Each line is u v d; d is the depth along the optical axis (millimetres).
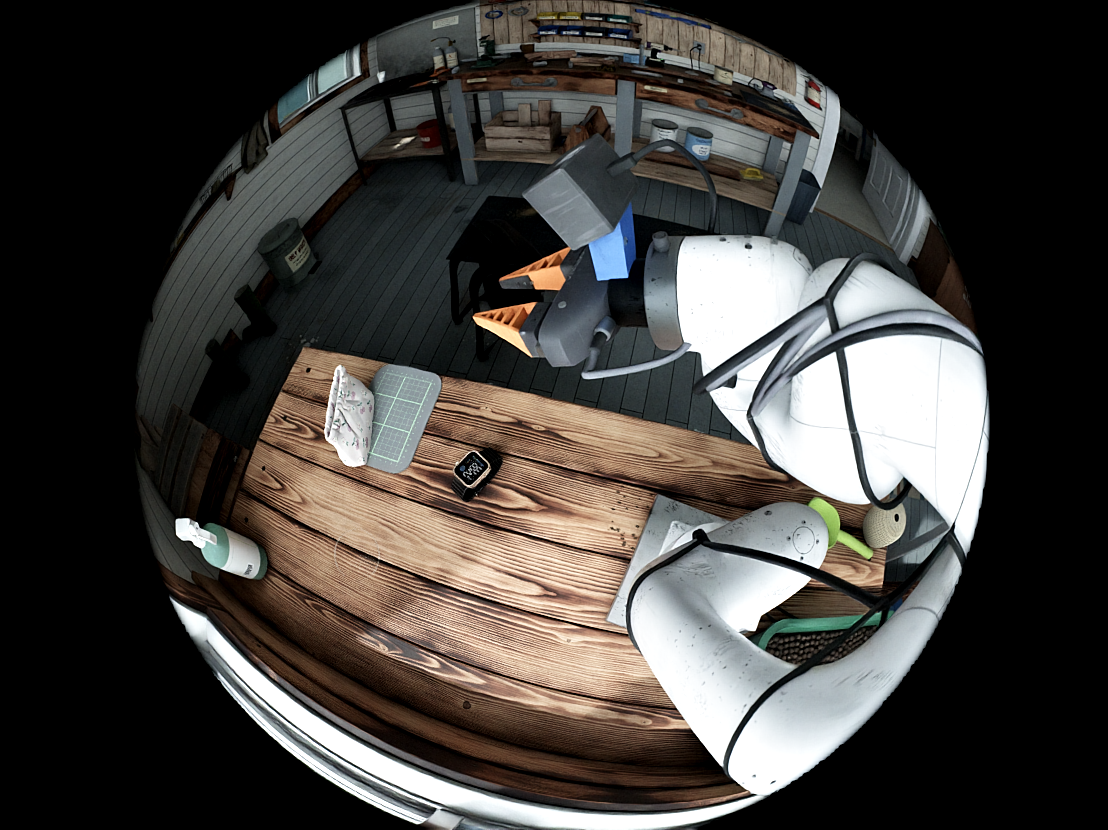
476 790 280
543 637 499
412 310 1852
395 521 569
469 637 498
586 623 507
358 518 570
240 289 1567
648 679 468
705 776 345
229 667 297
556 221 214
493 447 617
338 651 478
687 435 619
